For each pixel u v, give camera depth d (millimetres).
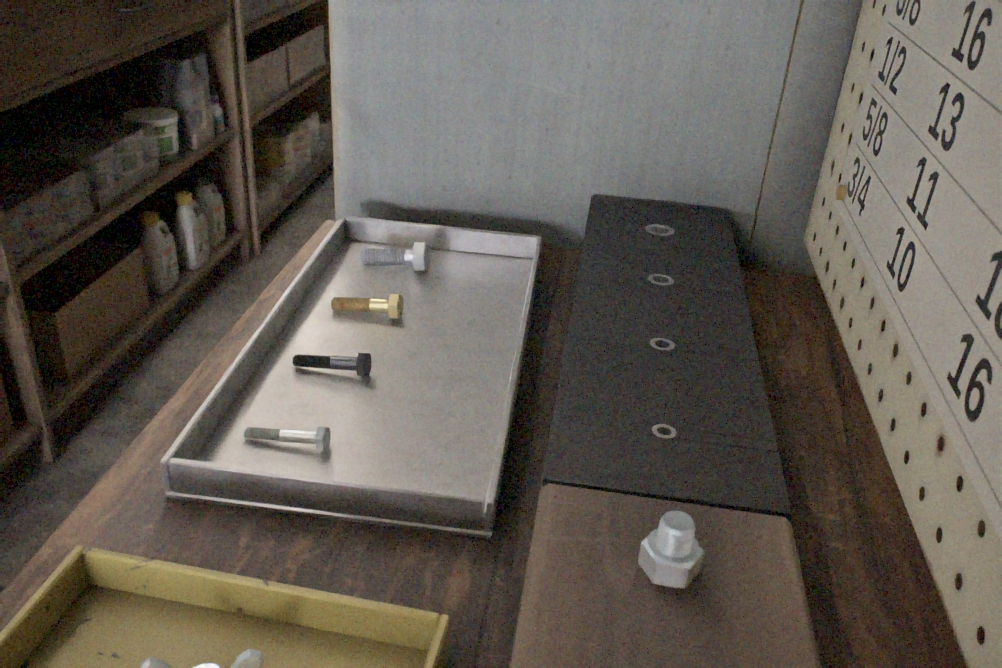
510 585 370
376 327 546
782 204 645
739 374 443
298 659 326
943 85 396
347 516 396
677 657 286
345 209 700
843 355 559
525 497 420
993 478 302
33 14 1603
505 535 397
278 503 397
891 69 476
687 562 304
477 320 562
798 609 307
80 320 1943
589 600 305
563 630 293
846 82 577
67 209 1844
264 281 2630
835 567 391
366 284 597
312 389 482
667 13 595
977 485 313
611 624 296
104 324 2041
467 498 384
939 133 393
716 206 653
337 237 636
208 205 2516
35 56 1624
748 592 313
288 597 333
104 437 1932
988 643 296
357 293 584
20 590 352
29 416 1792
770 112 616
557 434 389
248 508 402
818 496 434
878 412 434
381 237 654
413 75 641
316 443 429
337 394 479
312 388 483
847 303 510
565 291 615
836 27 583
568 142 647
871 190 484
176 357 2234
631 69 616
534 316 580
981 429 316
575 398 415
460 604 360
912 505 376
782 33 590
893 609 372
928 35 424
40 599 321
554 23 609
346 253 638
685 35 600
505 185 670
